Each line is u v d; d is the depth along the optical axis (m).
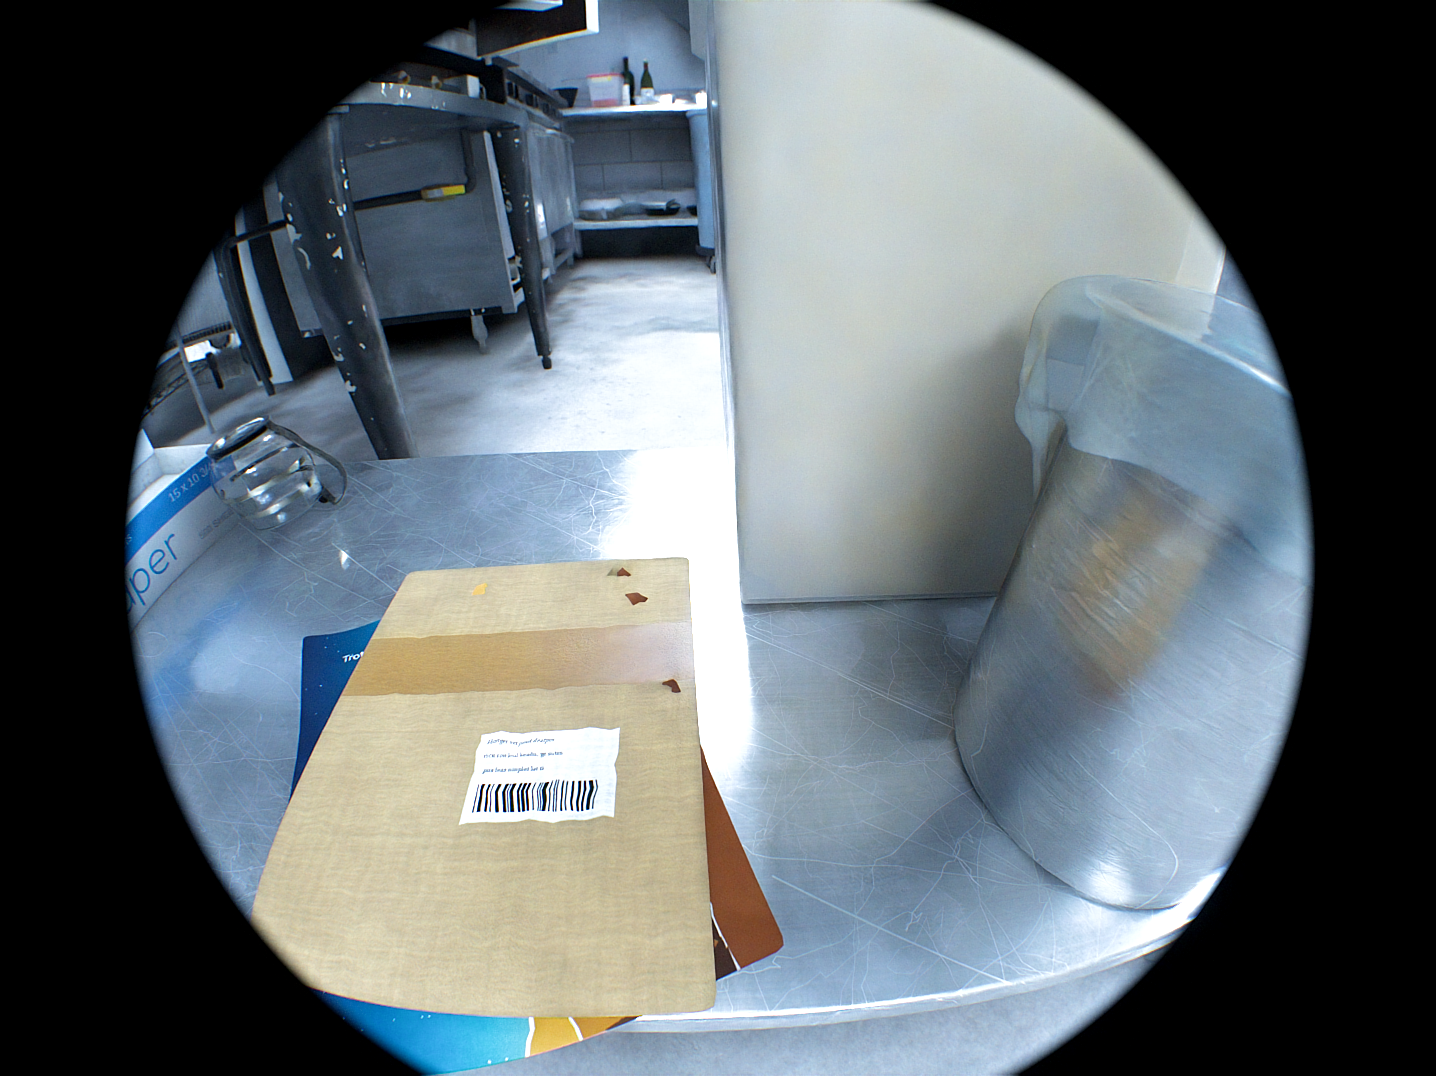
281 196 0.521
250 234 1.215
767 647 0.326
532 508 0.456
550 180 2.106
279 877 0.203
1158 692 0.146
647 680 0.300
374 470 0.520
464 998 0.175
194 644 0.323
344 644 0.326
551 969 0.186
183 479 0.382
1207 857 0.158
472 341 1.884
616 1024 0.174
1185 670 0.137
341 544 0.417
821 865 0.223
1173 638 0.138
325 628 0.339
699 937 0.197
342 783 0.245
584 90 3.002
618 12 2.704
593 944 0.194
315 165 0.506
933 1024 0.358
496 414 1.309
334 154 0.533
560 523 0.437
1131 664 0.153
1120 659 0.156
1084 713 0.174
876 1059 0.341
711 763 0.264
